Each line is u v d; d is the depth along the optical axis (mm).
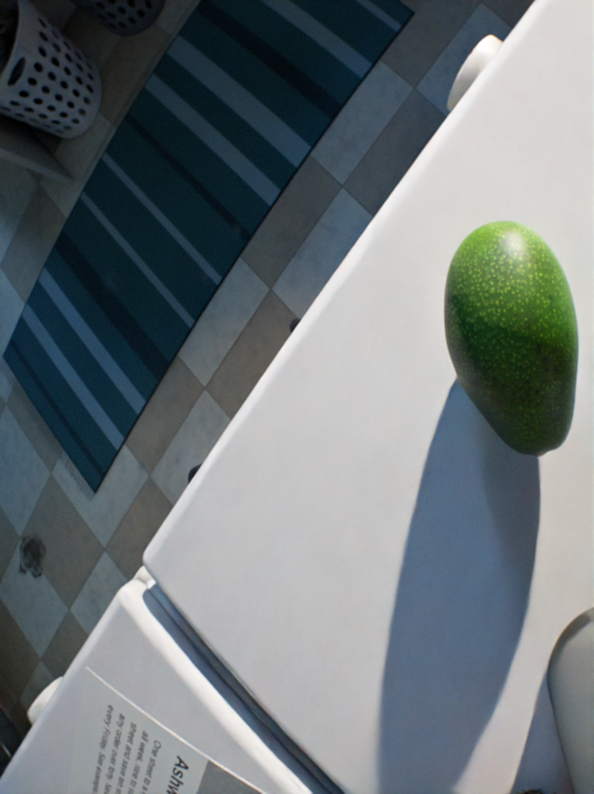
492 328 161
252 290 1260
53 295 1430
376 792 250
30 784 336
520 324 156
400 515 233
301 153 1186
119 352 1378
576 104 191
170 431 1362
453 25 1054
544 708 221
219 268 1273
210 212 1265
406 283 222
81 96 1232
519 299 155
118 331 1373
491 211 208
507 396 169
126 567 1452
